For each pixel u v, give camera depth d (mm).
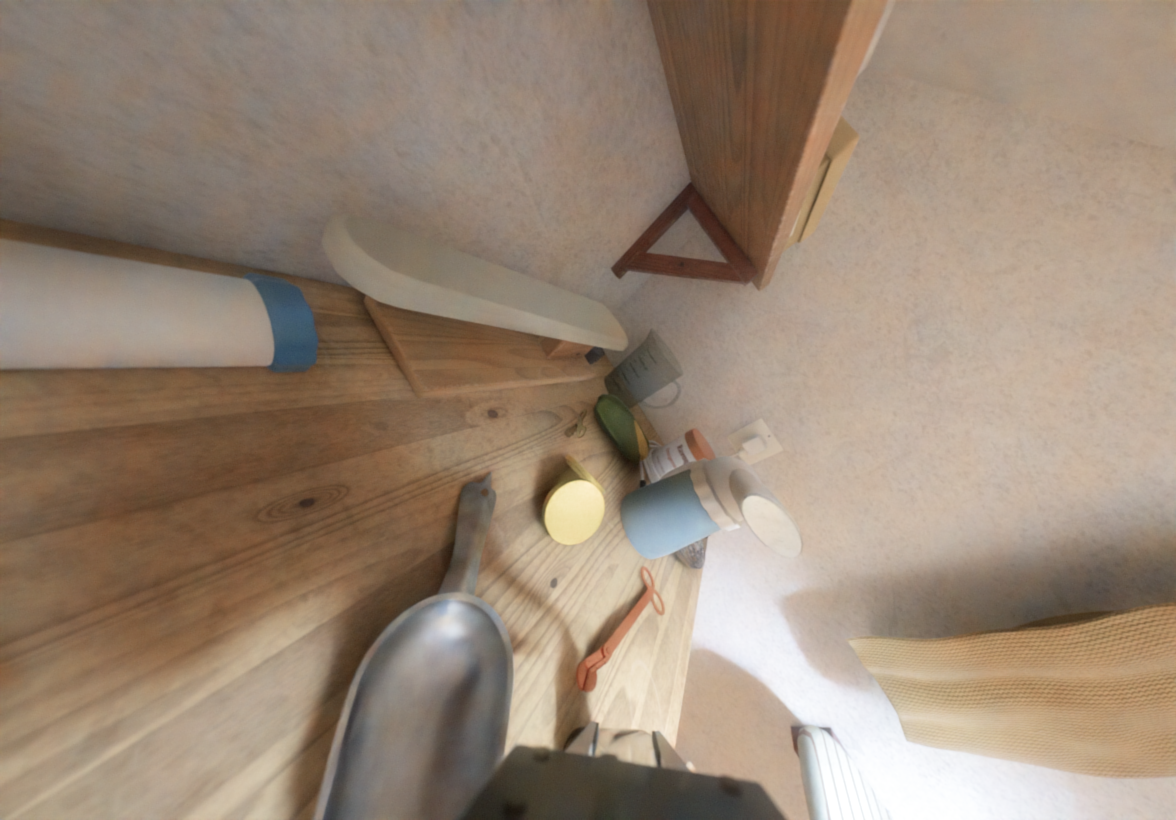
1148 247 364
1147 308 373
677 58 232
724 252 436
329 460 193
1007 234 412
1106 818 487
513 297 286
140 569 124
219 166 173
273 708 130
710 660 785
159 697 113
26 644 101
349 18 155
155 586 124
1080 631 384
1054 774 506
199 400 163
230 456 161
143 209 171
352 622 162
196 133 159
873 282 486
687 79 239
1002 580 487
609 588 322
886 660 494
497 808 64
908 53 399
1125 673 374
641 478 497
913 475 512
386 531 196
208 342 150
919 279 461
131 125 146
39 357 117
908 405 497
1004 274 421
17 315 109
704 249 592
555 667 232
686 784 79
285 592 150
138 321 131
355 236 173
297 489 174
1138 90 319
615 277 565
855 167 469
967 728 466
